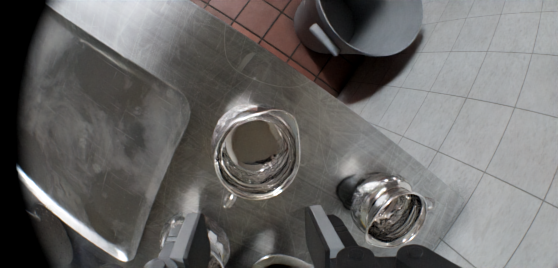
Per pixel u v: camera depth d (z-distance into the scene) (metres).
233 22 1.073
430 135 0.610
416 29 0.770
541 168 0.309
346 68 1.249
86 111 0.232
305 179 0.326
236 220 0.314
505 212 0.338
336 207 0.346
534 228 0.272
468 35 0.646
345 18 1.159
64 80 0.213
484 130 0.467
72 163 0.236
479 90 0.527
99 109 0.238
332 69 1.233
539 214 0.275
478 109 0.507
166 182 0.281
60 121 0.221
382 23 0.965
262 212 0.321
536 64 0.391
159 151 0.269
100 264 0.272
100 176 0.252
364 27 1.097
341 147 0.329
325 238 0.089
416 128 0.670
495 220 0.349
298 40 1.163
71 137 0.230
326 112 0.314
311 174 0.326
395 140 0.723
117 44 0.232
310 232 0.107
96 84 0.231
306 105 0.306
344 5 1.143
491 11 0.587
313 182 0.329
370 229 0.287
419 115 0.686
